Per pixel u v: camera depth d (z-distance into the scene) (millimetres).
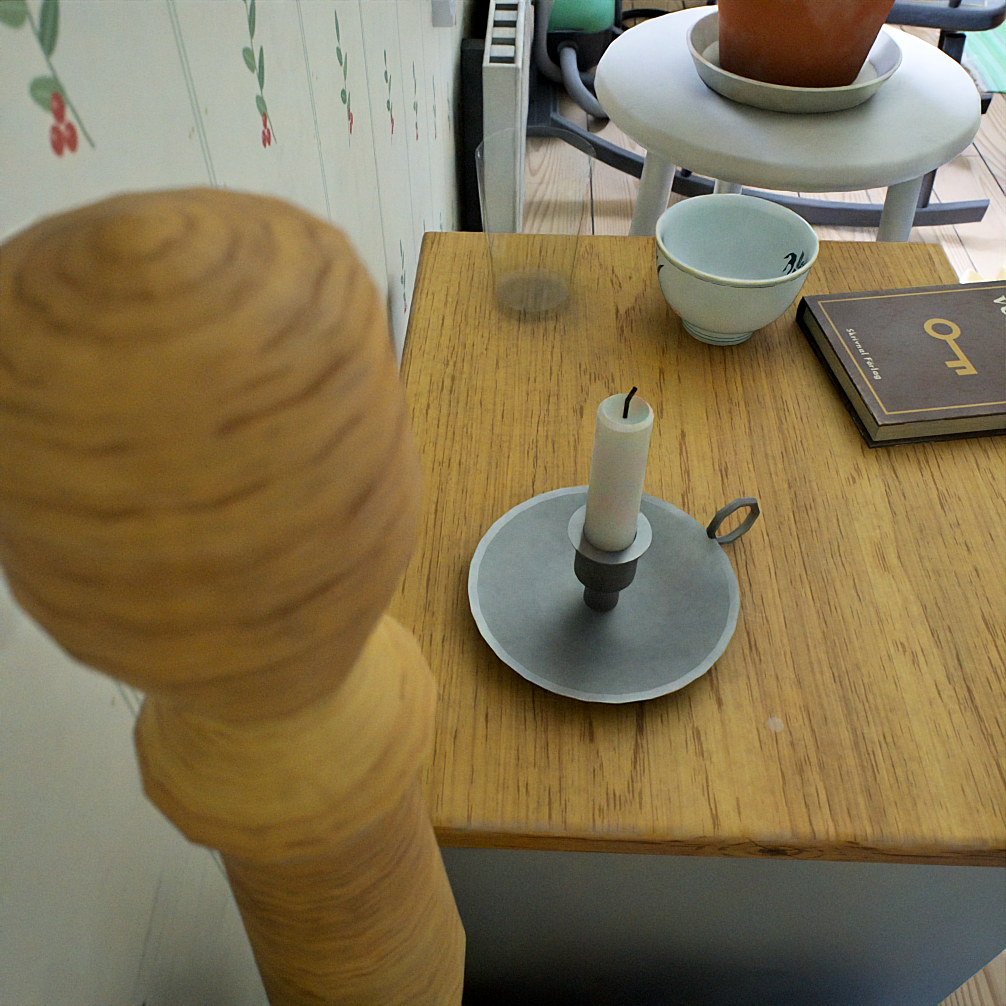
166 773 152
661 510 451
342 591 111
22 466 90
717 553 432
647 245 628
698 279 505
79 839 198
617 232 1886
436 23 823
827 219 1883
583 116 2224
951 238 1876
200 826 150
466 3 1209
